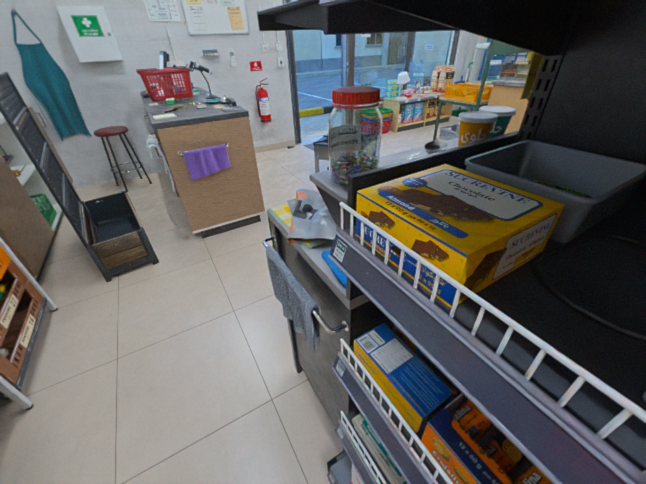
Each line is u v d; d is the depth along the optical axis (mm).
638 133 425
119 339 1563
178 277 1968
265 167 3662
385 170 446
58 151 3081
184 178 2044
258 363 1415
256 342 1515
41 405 1285
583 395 222
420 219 311
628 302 295
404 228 319
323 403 1126
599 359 245
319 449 1107
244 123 2069
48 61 2728
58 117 2935
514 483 389
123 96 3131
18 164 2505
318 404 1245
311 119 5840
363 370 509
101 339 1567
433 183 387
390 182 394
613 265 342
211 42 3289
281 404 1250
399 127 4776
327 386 989
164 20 3002
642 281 319
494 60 5271
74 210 1954
